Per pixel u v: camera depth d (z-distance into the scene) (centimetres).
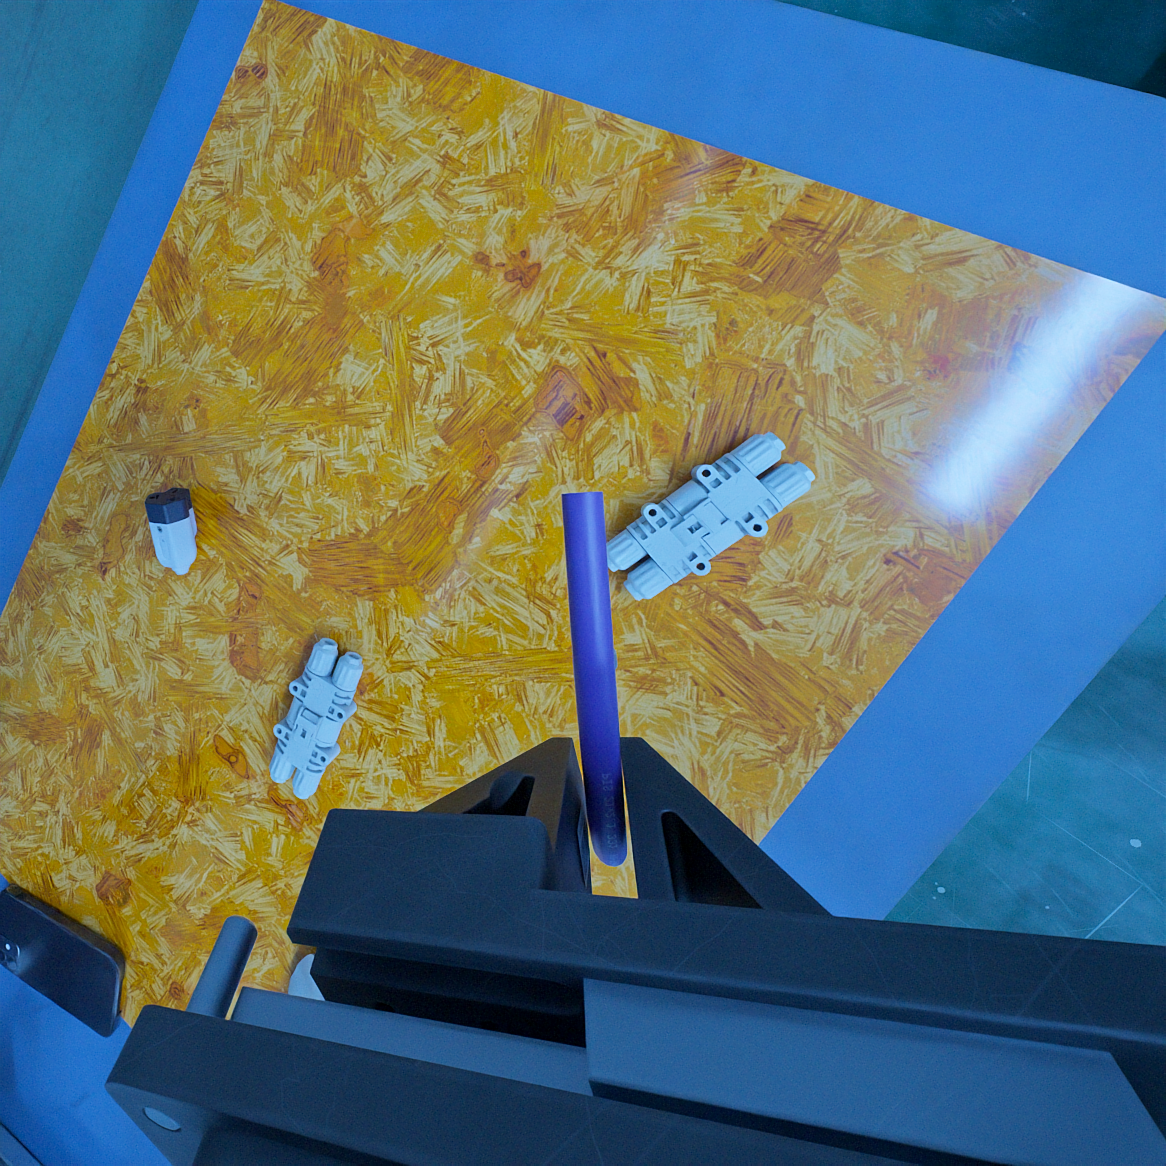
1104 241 28.8
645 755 10.8
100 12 49.4
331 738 42.2
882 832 32.1
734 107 34.5
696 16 35.2
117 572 51.5
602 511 10.0
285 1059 6.1
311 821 44.7
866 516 32.1
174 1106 6.2
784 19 33.5
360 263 43.0
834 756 32.9
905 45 31.6
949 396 30.8
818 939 5.6
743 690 34.2
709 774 34.9
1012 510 29.9
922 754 31.5
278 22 45.4
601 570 9.9
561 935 6.3
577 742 37.6
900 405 31.5
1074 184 29.2
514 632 39.0
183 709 49.0
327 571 44.1
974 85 30.5
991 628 30.4
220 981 7.4
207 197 47.9
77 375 53.5
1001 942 5.2
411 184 41.5
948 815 31.1
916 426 31.3
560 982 6.2
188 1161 6.9
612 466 36.8
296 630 45.0
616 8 36.8
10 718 56.5
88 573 52.8
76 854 53.5
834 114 32.7
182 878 49.1
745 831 34.2
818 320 32.8
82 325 53.2
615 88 36.8
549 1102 5.2
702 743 35.0
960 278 30.6
